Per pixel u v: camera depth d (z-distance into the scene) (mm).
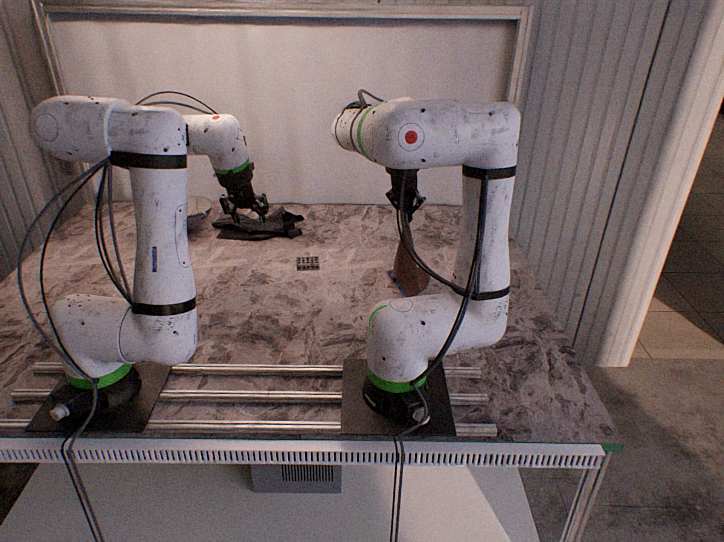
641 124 2132
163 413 1262
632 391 2616
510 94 2007
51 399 1261
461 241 1144
